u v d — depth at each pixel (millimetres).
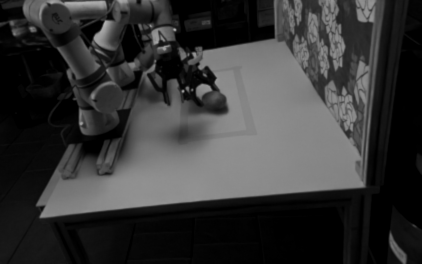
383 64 677
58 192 1007
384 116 722
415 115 862
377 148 763
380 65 671
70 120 3031
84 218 924
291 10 1433
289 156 947
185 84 1019
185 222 1798
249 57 1568
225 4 3756
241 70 1469
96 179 1023
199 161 1001
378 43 653
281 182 870
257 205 886
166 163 1022
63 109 3251
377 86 692
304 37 1279
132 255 1691
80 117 1155
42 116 3207
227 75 1454
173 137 1133
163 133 1166
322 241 1568
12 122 3217
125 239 1782
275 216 1730
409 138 797
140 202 904
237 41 3891
